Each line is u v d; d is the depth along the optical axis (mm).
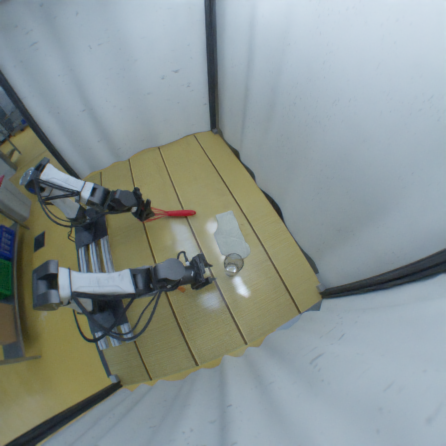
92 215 770
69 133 687
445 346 80
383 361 141
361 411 92
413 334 140
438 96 118
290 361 321
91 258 686
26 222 1724
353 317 324
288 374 284
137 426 205
